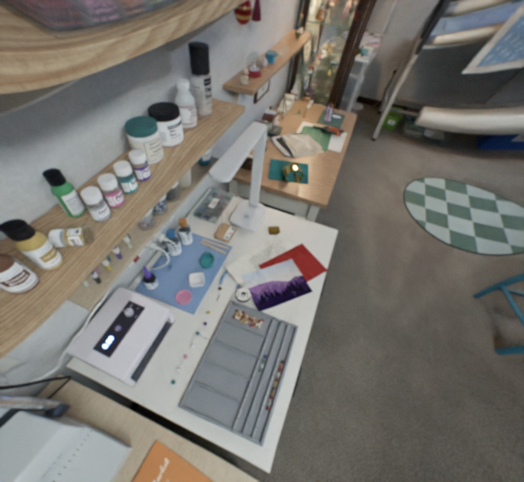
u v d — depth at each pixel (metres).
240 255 0.987
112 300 0.750
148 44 0.352
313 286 0.927
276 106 1.758
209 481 0.594
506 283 1.673
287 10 1.390
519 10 2.247
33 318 0.396
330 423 1.325
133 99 0.635
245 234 1.052
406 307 1.759
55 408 0.581
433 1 2.984
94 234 0.500
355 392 1.421
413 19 3.056
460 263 2.025
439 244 2.132
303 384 1.430
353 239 2.098
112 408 0.666
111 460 0.578
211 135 0.738
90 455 0.583
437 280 1.911
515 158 2.941
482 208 2.436
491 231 2.255
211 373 0.731
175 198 0.874
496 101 3.304
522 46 2.328
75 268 0.452
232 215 1.083
